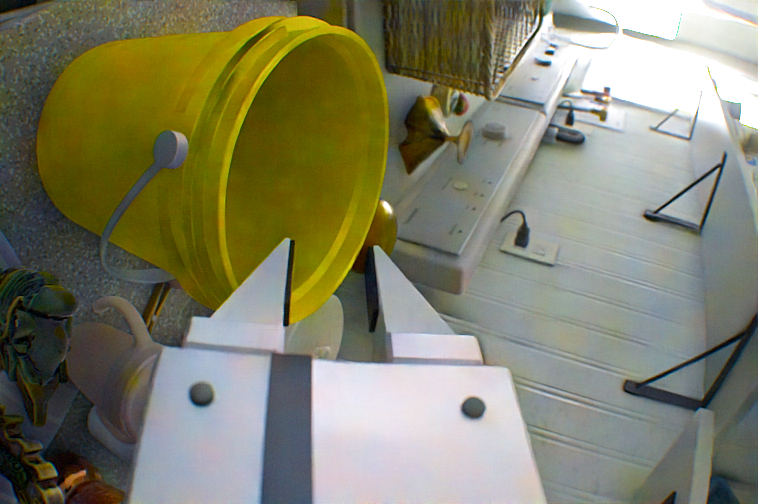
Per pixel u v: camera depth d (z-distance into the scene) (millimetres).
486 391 125
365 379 122
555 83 1473
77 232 348
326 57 304
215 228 221
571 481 640
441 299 930
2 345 207
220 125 213
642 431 691
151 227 247
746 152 1186
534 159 1323
